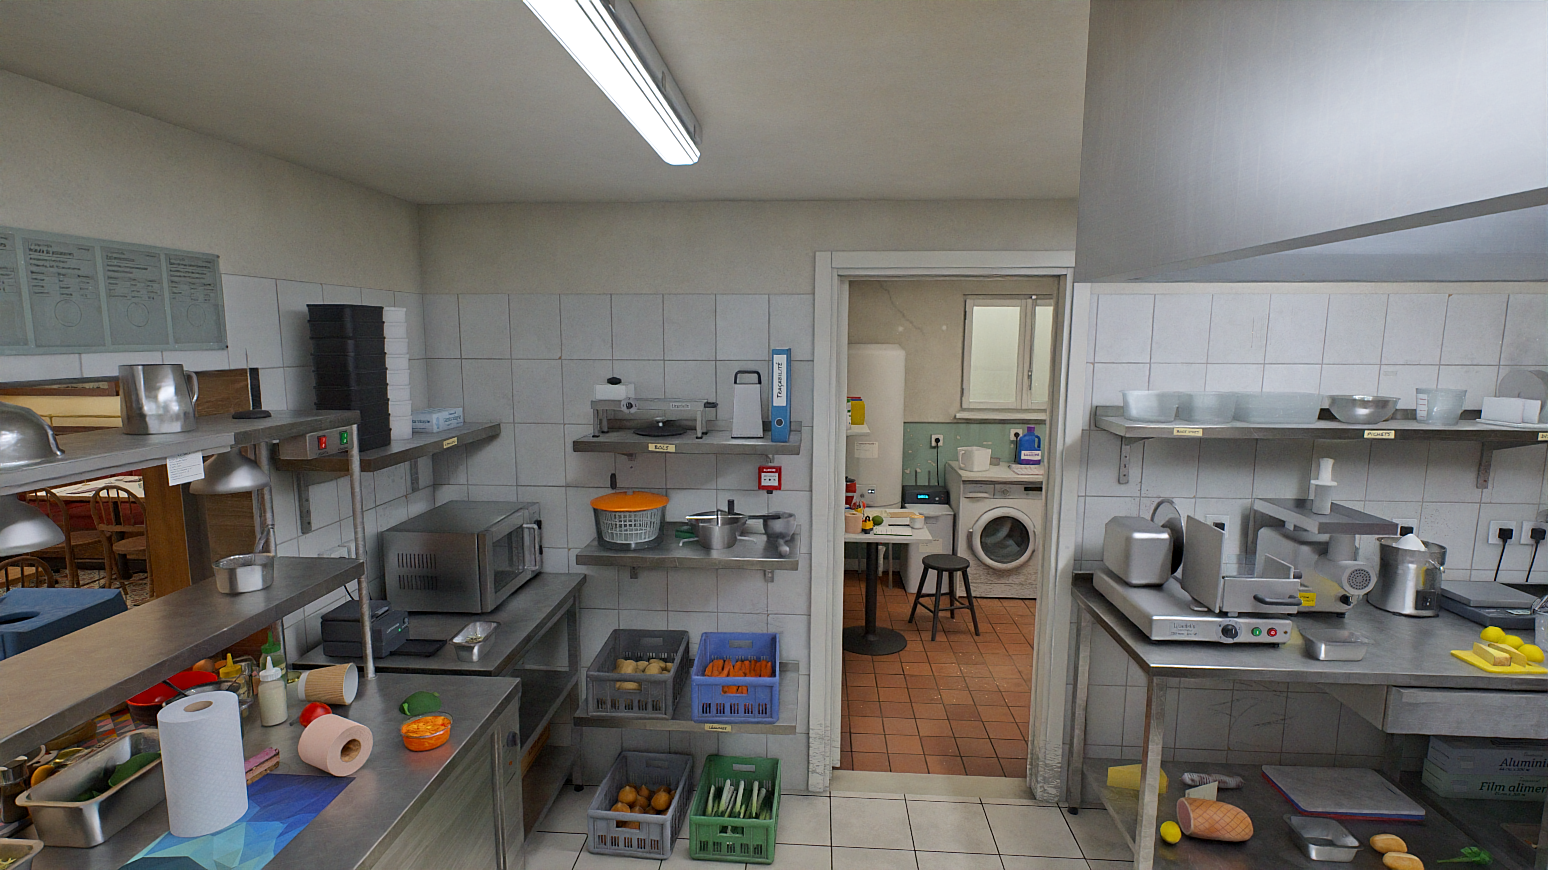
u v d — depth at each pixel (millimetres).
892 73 1423
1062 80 1458
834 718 3214
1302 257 1033
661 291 2861
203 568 2175
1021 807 2987
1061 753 2987
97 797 1386
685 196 2702
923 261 2765
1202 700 2932
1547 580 2779
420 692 1934
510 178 2400
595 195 2689
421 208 2882
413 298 2862
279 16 1177
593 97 1574
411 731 1746
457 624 2479
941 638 4648
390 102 1613
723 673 2771
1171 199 802
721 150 2024
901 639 4604
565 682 2903
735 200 2779
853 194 2652
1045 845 2765
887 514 4654
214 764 1430
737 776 3037
